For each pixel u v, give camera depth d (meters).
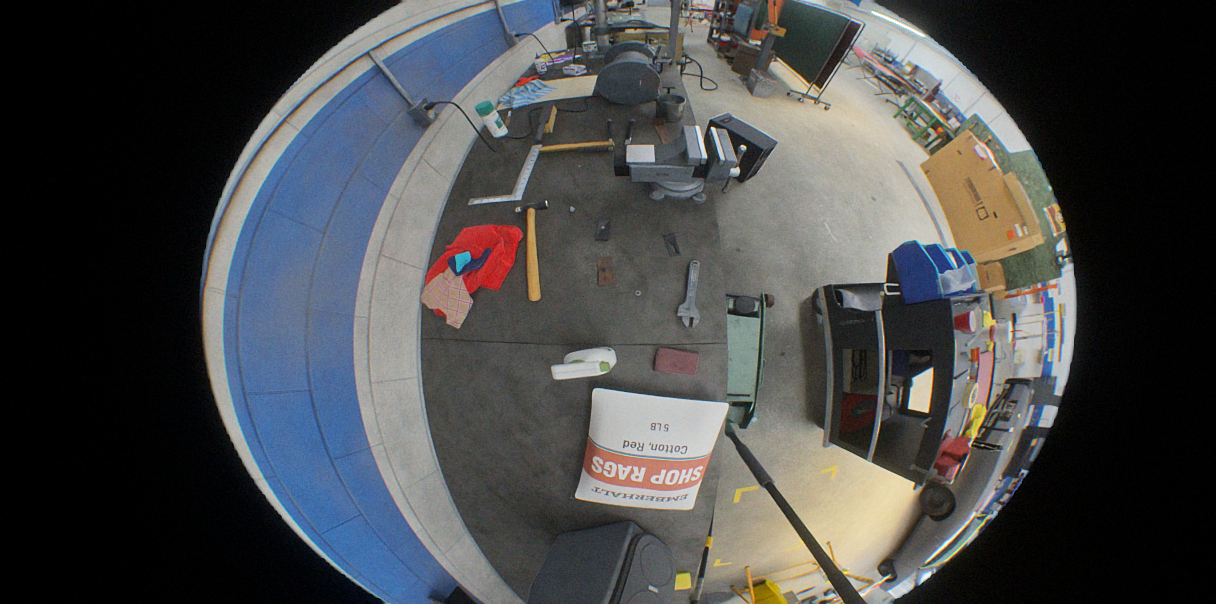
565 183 0.722
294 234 0.193
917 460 0.448
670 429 0.520
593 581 0.270
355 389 0.374
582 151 0.737
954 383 0.435
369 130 0.283
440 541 0.367
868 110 1.986
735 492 1.295
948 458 0.298
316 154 0.161
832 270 1.528
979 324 0.465
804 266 1.530
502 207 0.712
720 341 0.649
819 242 1.559
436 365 0.636
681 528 0.553
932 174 1.638
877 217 1.611
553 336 0.651
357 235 0.392
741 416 1.308
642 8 3.224
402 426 0.505
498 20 0.356
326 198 0.256
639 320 0.658
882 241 1.574
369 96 0.196
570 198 0.713
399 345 0.570
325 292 0.312
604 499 0.503
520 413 0.619
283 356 0.174
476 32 0.332
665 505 0.497
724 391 0.629
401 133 0.405
